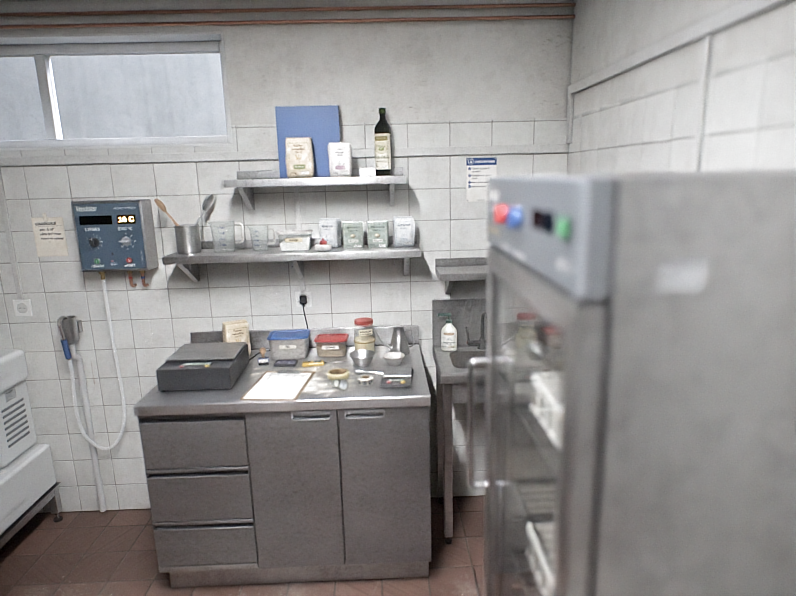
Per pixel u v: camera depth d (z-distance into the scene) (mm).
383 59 2554
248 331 2686
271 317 2807
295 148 2422
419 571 2451
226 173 2645
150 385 2867
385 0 2500
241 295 2778
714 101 1486
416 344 2834
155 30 2498
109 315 2779
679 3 1643
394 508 2297
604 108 2216
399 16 2516
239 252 2555
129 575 2513
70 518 2953
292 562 2339
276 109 2486
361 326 2832
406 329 2706
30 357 2815
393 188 2509
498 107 2616
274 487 2259
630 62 1935
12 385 2662
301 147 2423
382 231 2571
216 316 2797
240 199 2674
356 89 2579
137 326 2796
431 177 2678
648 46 1840
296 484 2259
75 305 2763
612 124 2145
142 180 2640
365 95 2586
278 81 2561
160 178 2641
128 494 3000
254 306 2792
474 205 2714
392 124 2621
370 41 2536
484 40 2550
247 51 2529
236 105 2579
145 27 2494
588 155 2404
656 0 1778
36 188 2633
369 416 2210
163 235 2700
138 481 2985
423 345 2865
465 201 2709
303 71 2555
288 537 2312
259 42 2522
